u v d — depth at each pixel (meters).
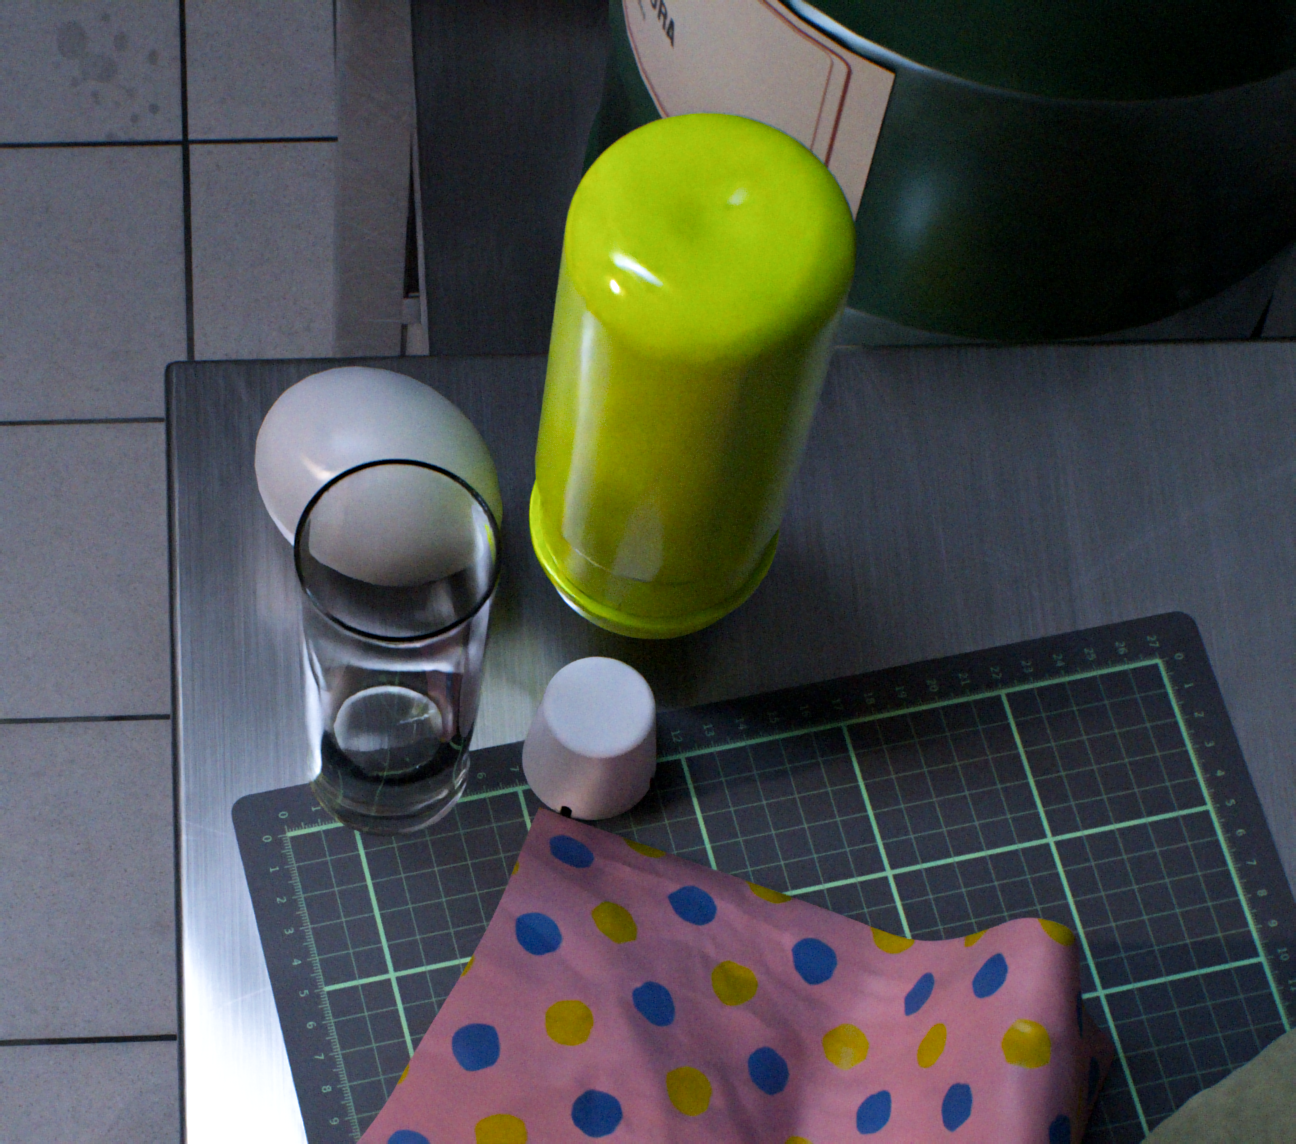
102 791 1.961
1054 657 1.032
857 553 1.046
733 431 0.877
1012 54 1.079
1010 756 1.018
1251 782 1.018
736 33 1.151
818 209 0.849
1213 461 1.064
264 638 1.027
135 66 2.150
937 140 1.131
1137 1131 0.975
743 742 1.017
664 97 1.230
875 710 1.022
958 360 1.074
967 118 1.115
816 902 0.998
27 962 1.920
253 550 1.038
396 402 0.990
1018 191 1.146
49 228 2.103
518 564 1.040
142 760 1.969
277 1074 0.975
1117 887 1.004
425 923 0.991
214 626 1.028
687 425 0.873
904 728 1.021
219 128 2.135
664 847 1.003
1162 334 1.257
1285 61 1.093
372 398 0.989
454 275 1.404
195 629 1.028
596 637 1.032
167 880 1.942
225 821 1.004
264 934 0.987
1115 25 1.059
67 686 1.985
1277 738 1.028
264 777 1.010
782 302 0.840
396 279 1.821
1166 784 1.017
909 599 1.041
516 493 1.050
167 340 2.076
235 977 0.986
